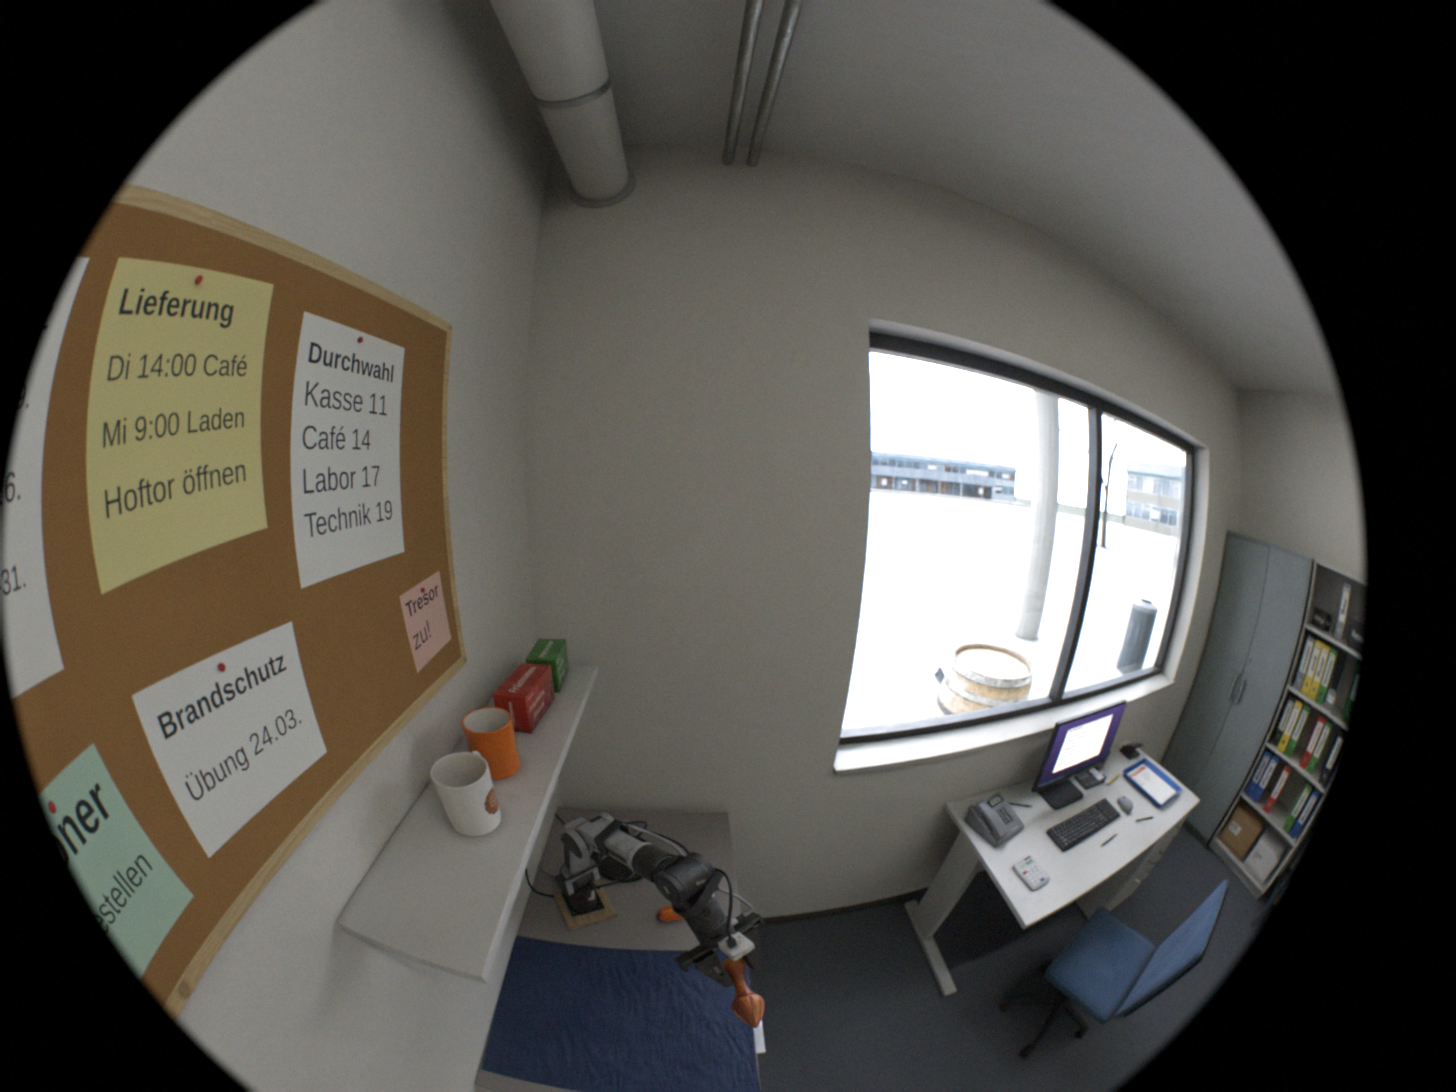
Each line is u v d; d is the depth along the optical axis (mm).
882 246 934
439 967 267
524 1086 333
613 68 497
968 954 1094
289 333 257
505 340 863
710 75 535
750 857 1412
